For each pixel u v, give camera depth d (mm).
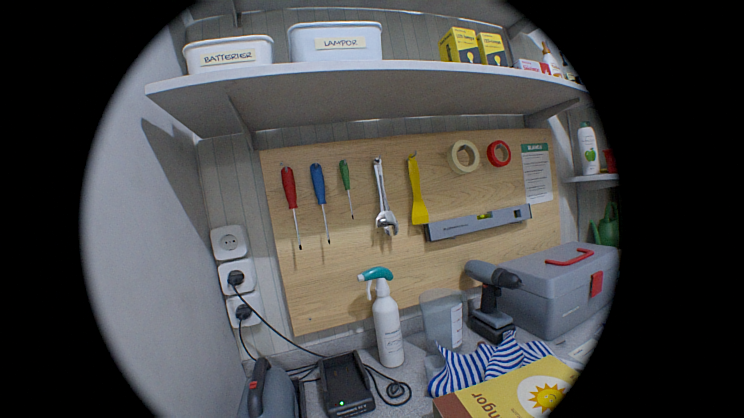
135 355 238
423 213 643
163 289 338
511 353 496
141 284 287
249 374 613
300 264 611
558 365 379
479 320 648
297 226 559
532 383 362
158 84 307
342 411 439
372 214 645
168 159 417
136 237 294
